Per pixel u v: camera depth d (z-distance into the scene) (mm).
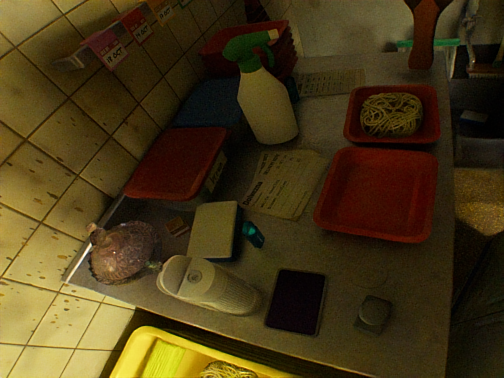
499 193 1148
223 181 544
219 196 524
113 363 556
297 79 686
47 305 423
